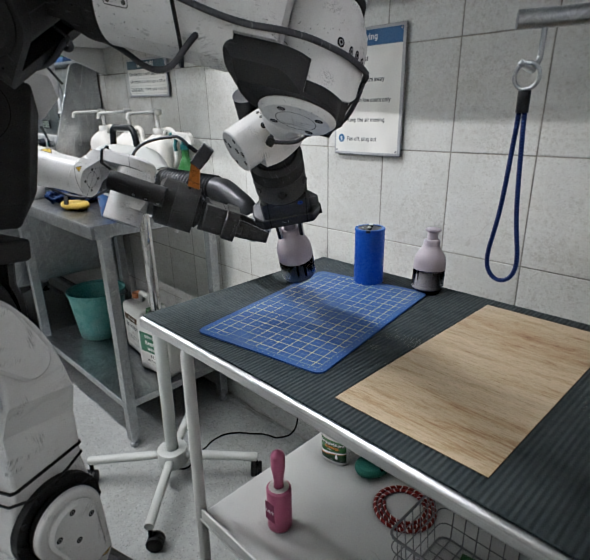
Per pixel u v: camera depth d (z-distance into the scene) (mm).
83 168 899
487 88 1122
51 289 3631
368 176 1412
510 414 711
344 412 722
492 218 1187
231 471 1798
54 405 760
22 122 598
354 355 882
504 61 1083
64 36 512
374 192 1411
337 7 449
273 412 2067
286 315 1046
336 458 1350
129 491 1724
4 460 726
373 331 964
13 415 699
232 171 1852
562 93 1021
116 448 1938
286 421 2015
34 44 496
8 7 416
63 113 2320
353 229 1501
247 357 884
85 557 817
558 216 1084
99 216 1756
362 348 906
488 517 551
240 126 700
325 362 853
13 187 615
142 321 1069
